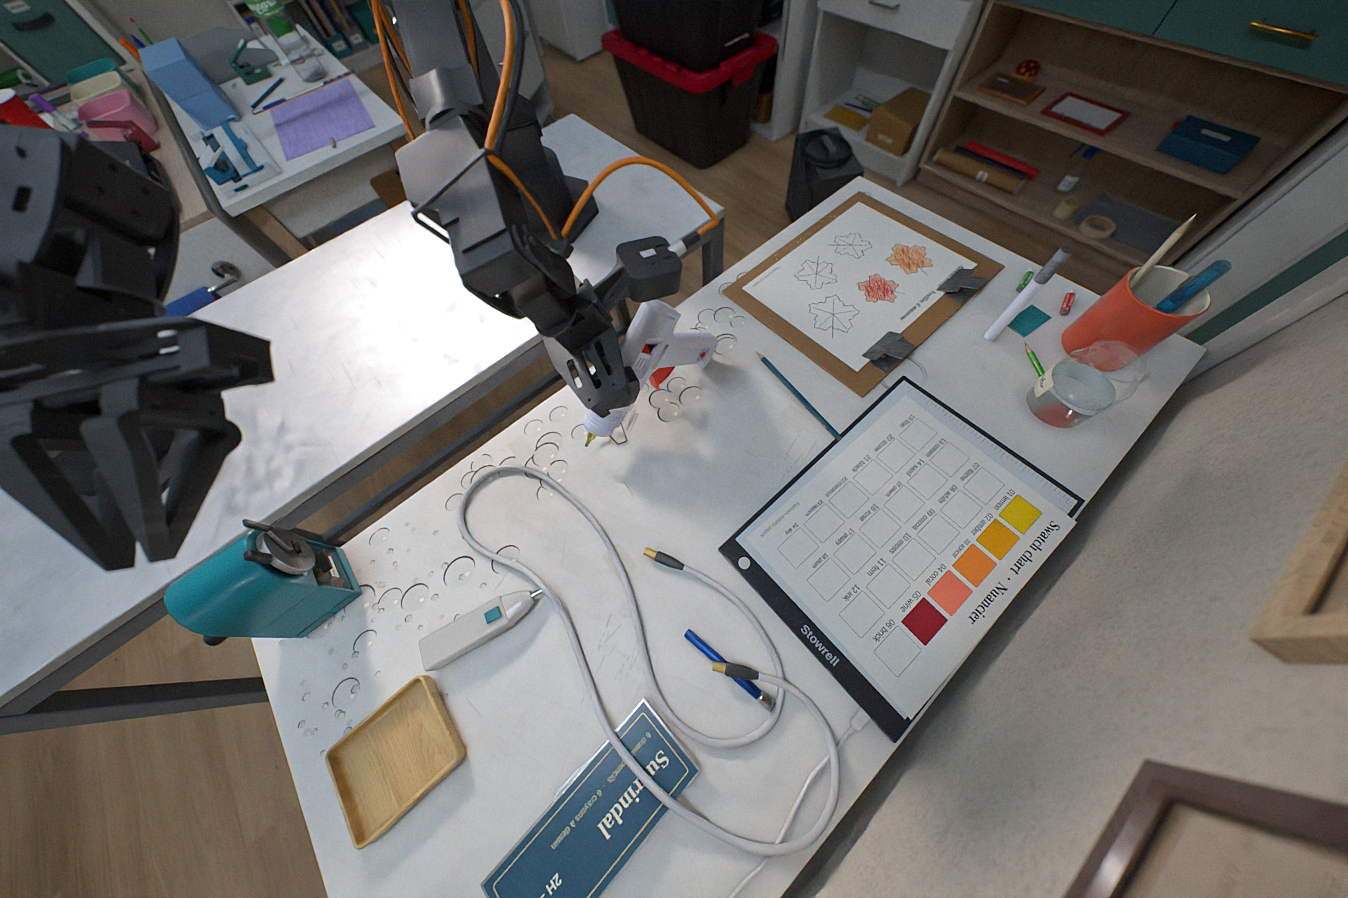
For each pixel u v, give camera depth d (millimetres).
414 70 291
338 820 379
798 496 473
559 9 2392
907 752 394
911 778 359
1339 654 181
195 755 1060
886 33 1806
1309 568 209
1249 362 462
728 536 466
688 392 557
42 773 1069
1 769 1081
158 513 213
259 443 558
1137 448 516
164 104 1115
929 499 459
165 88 916
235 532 502
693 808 363
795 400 538
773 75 2053
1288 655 198
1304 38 941
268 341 237
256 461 546
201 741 1073
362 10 2659
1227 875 151
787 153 2008
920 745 386
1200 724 209
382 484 1369
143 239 257
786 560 442
